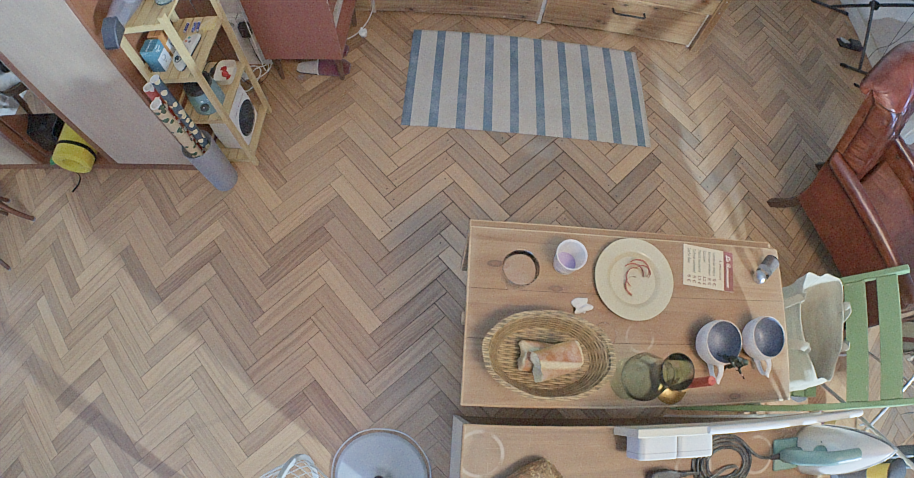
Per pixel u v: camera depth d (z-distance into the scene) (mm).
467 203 1876
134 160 1787
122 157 1759
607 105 2061
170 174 1866
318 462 1539
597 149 1986
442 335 1707
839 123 2155
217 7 1352
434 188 1891
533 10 2102
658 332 993
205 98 1481
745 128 2081
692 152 2012
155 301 1688
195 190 1847
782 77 2223
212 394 1590
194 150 1550
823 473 721
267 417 1578
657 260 1031
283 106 1992
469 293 1005
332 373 1644
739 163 2011
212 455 1518
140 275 1717
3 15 882
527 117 2015
